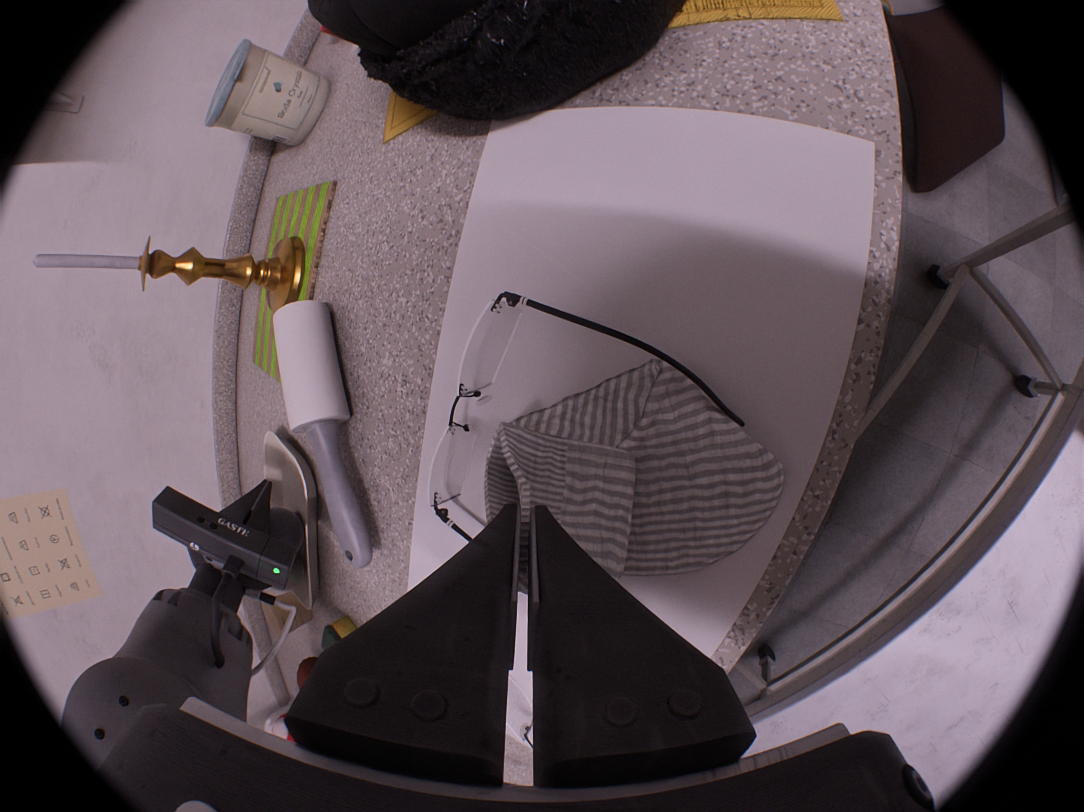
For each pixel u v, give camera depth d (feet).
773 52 0.357
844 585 2.511
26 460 0.599
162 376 1.211
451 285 0.720
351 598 1.096
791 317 0.427
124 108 0.593
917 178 1.713
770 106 0.387
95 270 0.785
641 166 0.507
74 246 0.660
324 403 0.835
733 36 0.382
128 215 0.838
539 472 0.442
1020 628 0.344
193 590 0.618
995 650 0.391
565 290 0.597
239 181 1.204
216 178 1.130
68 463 0.808
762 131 0.401
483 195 0.663
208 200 1.144
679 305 0.508
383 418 0.871
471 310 0.699
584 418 0.577
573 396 0.580
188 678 0.419
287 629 0.800
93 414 0.914
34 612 0.526
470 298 0.698
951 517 1.922
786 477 0.447
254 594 0.788
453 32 0.360
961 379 1.857
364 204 0.867
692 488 0.484
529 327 0.638
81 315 0.779
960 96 0.898
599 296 0.569
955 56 0.689
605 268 0.559
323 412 0.828
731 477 0.446
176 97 0.770
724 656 0.501
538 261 0.617
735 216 0.448
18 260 0.433
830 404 0.409
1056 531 0.313
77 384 0.821
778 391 0.447
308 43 1.094
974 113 0.932
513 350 0.658
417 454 0.818
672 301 0.512
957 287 1.449
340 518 0.833
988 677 0.381
